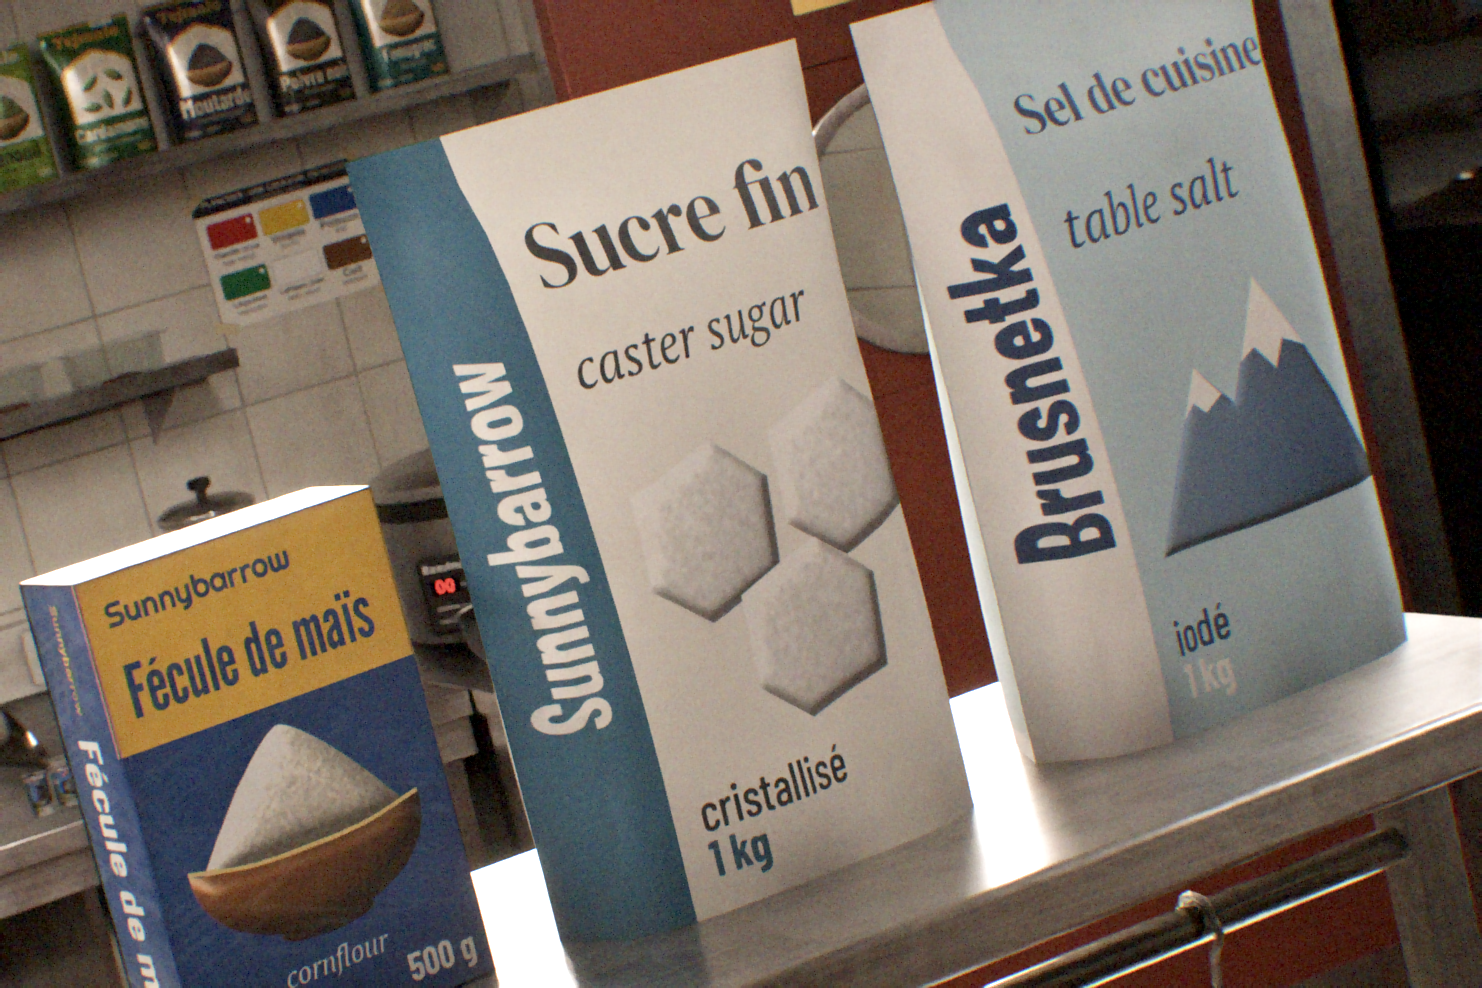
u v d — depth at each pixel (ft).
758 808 4.639
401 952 4.554
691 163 4.688
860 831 4.712
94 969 18.501
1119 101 4.921
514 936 4.763
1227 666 4.948
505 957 4.675
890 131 4.834
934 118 4.823
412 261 4.542
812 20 15.411
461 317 4.534
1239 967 16.408
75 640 4.369
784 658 4.661
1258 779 4.622
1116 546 4.856
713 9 15.237
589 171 4.638
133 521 20.581
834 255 4.774
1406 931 5.274
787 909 4.571
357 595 4.522
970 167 4.827
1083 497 4.850
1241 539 4.949
